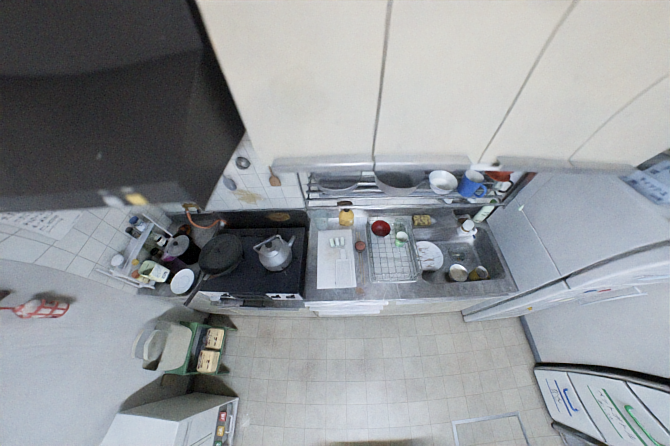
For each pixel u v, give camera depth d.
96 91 0.296
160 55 0.298
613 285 0.735
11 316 0.549
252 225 1.371
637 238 0.512
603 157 0.463
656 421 0.744
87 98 0.295
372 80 0.346
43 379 0.604
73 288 0.693
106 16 0.245
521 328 1.509
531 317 1.440
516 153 0.473
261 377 1.389
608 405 0.859
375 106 0.388
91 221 0.776
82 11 0.241
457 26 0.268
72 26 0.253
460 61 0.311
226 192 1.099
